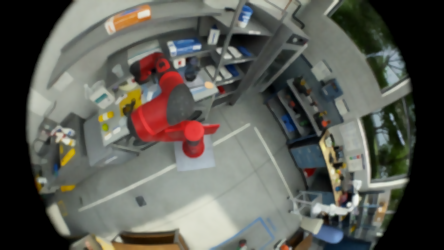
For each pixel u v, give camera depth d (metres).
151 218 1.217
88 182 0.988
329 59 1.071
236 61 0.949
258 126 2.169
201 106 1.240
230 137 1.962
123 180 1.284
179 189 1.508
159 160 1.564
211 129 0.541
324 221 1.669
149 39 0.681
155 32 0.656
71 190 0.697
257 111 2.271
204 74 1.105
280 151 2.134
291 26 0.665
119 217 1.019
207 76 1.105
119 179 1.264
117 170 1.298
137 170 1.414
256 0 0.679
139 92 0.878
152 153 1.565
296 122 1.826
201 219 1.422
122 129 0.749
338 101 1.236
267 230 1.552
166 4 0.422
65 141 0.396
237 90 1.701
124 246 0.591
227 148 1.891
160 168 1.532
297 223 1.708
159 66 0.365
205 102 1.266
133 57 0.601
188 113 0.321
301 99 1.531
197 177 1.635
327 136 1.430
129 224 1.038
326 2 0.470
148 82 0.605
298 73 1.736
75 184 0.753
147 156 1.528
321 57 1.177
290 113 1.846
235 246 1.333
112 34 0.256
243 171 1.835
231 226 1.475
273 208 1.732
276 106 2.251
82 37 0.199
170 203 1.397
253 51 1.069
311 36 1.104
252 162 1.921
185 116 0.321
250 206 1.664
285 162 2.090
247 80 1.405
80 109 0.632
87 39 0.210
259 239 1.456
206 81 1.083
